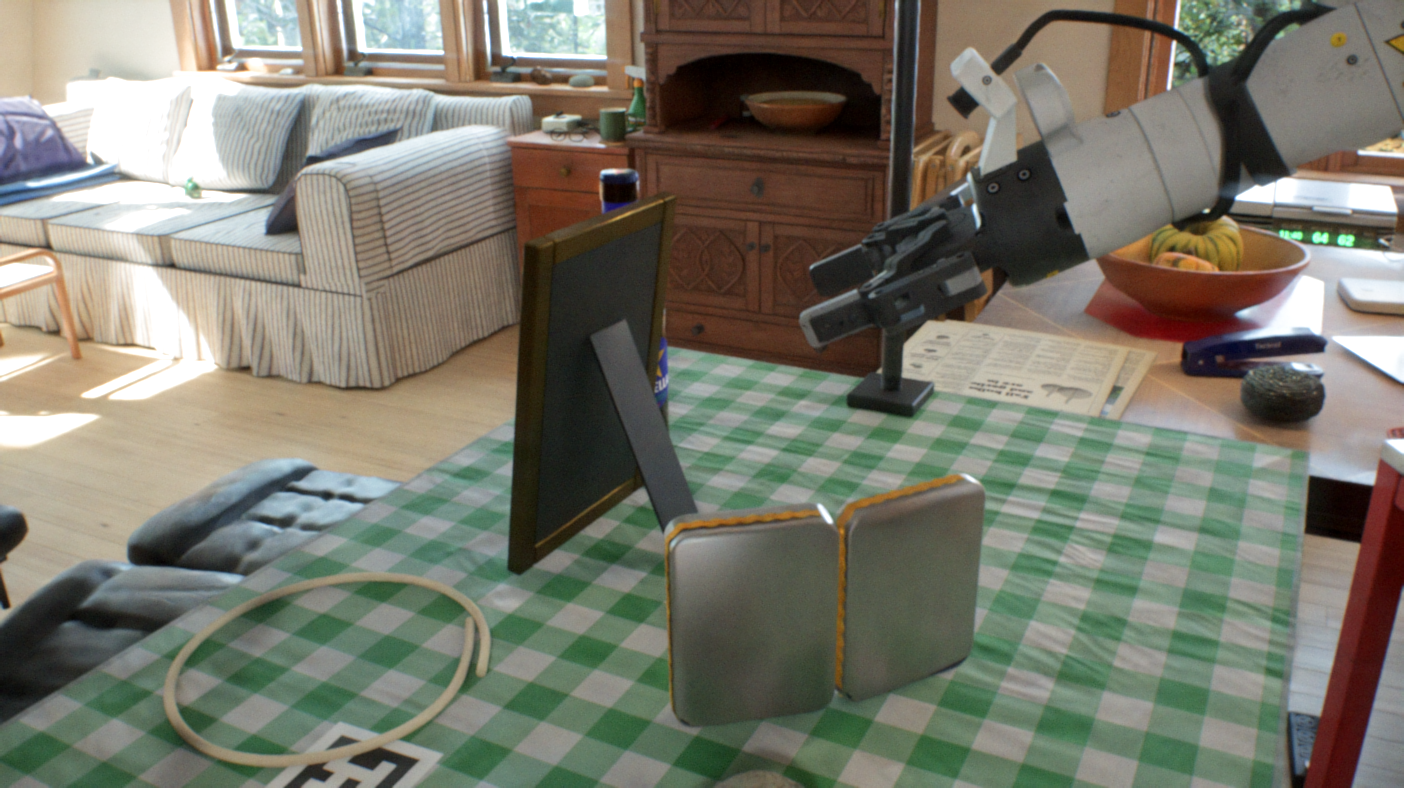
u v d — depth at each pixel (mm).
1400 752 1888
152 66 4802
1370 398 1358
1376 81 569
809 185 3254
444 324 3690
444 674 652
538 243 652
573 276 690
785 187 3288
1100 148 626
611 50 3825
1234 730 593
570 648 674
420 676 650
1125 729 597
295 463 2024
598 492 807
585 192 3716
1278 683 629
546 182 3758
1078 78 3240
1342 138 586
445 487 870
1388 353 1480
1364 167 3107
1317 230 2682
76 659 1442
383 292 3419
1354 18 574
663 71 3377
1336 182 3044
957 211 706
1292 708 2005
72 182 4345
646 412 753
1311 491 1178
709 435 951
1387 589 954
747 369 1090
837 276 746
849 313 655
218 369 3668
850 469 888
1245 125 597
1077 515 813
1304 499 828
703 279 3522
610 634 687
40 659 1451
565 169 3674
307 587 735
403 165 3447
